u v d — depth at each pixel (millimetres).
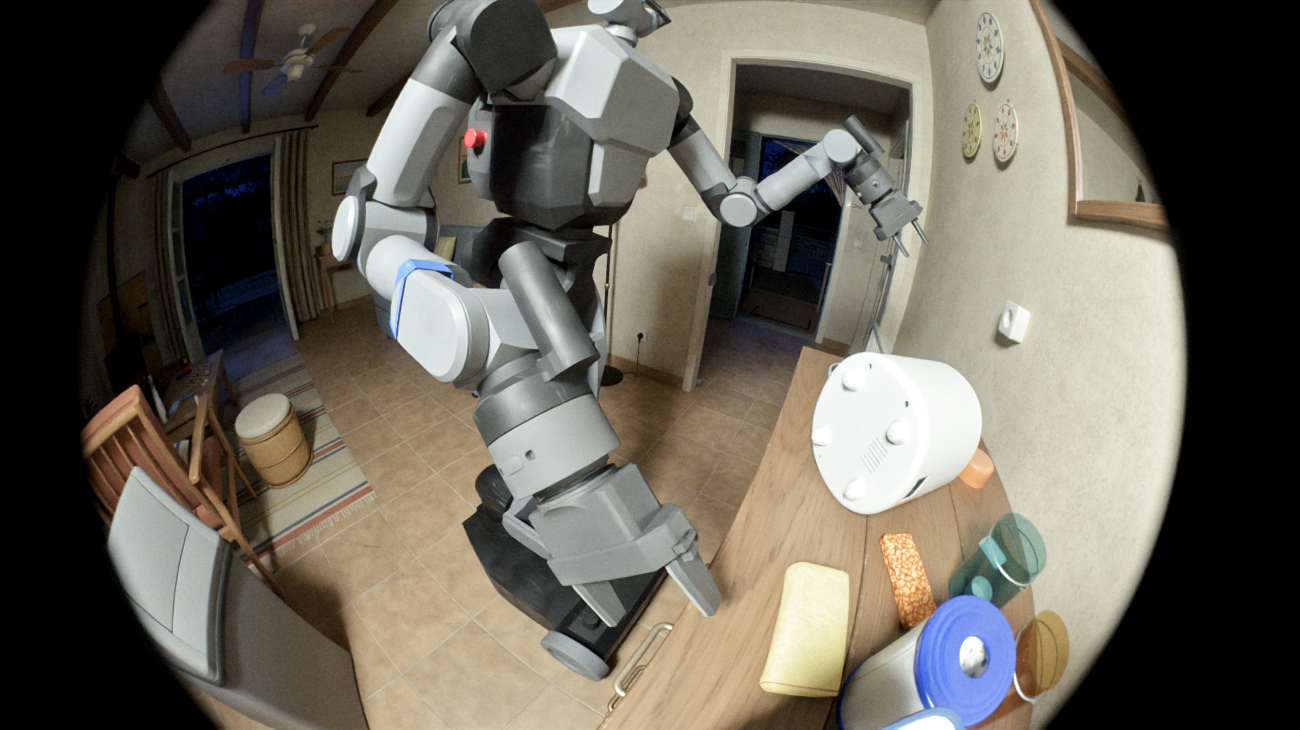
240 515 759
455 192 2862
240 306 3383
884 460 275
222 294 4261
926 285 1074
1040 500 210
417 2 922
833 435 360
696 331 2055
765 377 2506
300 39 681
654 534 193
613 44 303
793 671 157
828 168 574
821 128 2494
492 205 2639
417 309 214
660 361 2284
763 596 241
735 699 157
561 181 414
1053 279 259
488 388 222
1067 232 197
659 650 199
